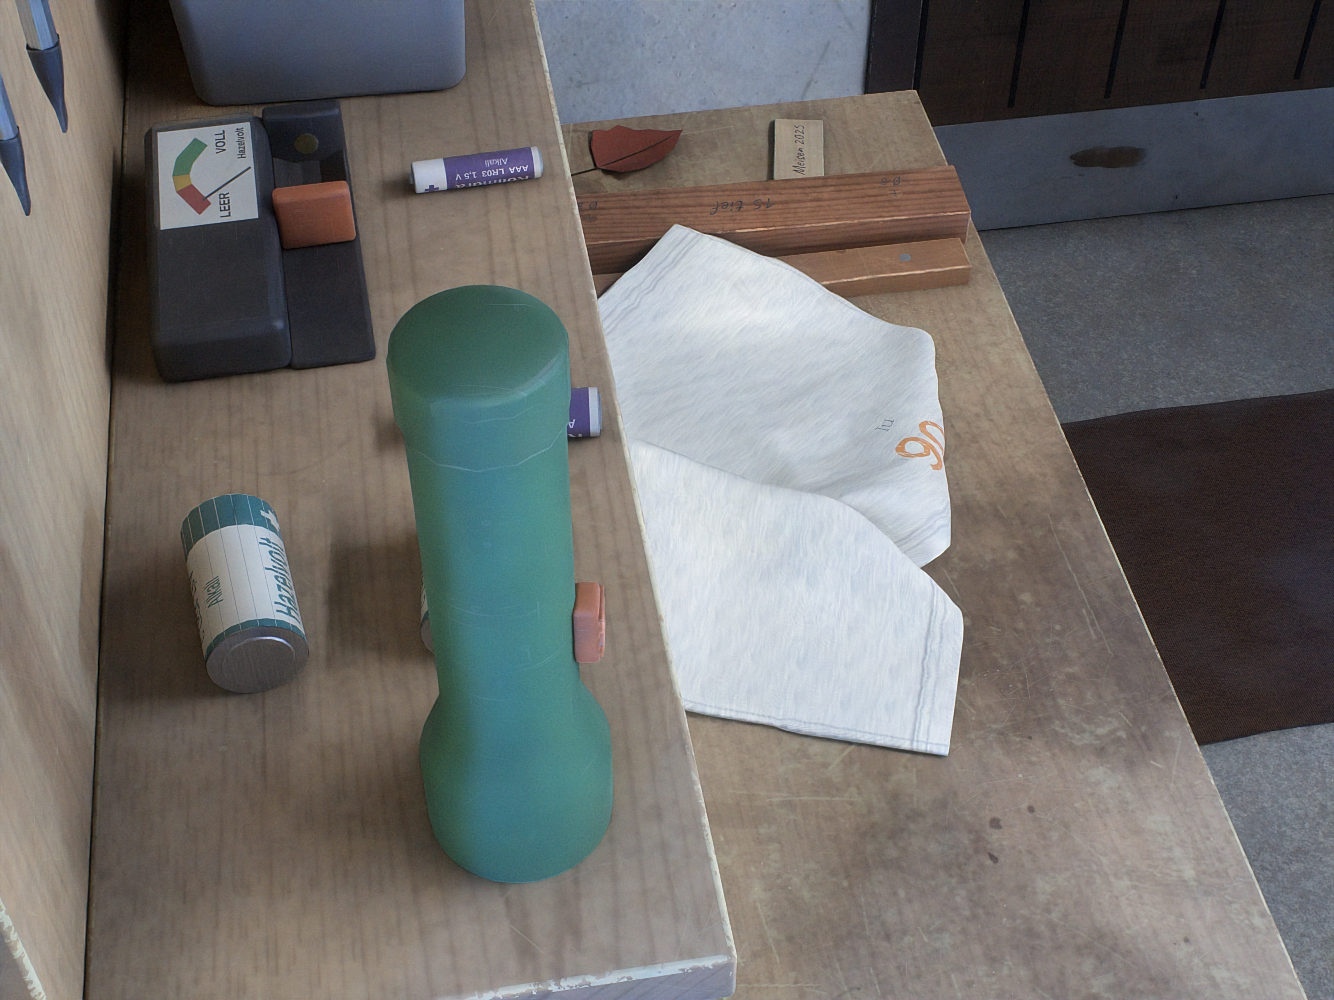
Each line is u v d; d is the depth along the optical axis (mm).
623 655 512
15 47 499
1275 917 1896
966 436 1149
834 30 1991
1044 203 2583
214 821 476
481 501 376
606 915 458
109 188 627
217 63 662
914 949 916
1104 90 2464
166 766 487
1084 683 1024
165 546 538
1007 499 1115
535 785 442
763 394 1165
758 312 1206
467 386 357
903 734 994
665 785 484
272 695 503
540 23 1928
